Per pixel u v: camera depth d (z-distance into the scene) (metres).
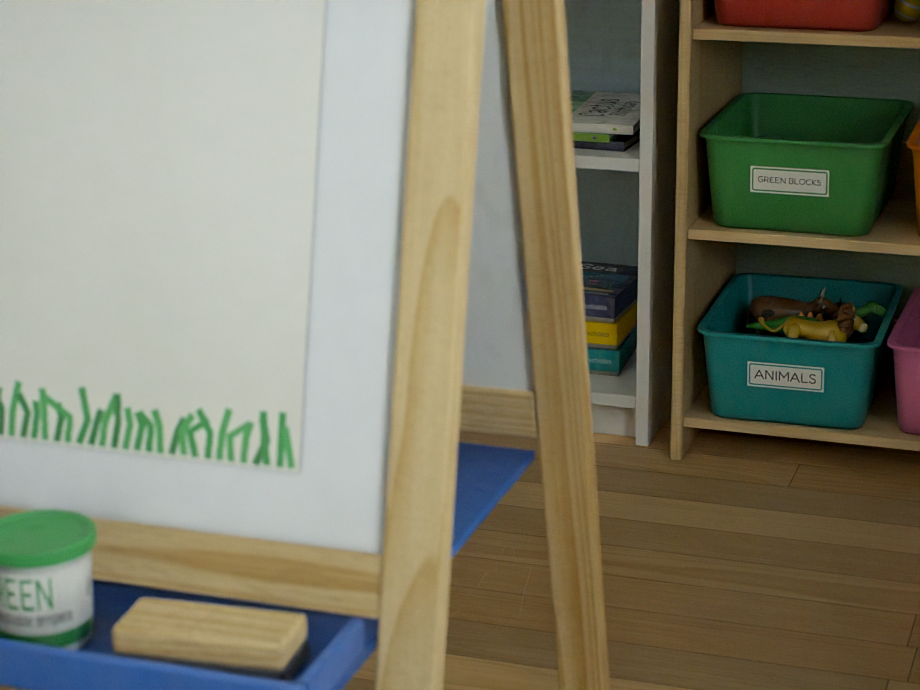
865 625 2.279
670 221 2.816
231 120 1.290
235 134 1.290
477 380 1.582
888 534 2.516
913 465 2.731
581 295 1.518
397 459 1.266
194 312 1.308
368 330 1.272
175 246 1.309
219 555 1.310
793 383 2.683
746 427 2.720
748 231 2.647
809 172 2.595
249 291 1.294
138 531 1.328
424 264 1.251
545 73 1.418
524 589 2.379
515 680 2.165
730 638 2.252
